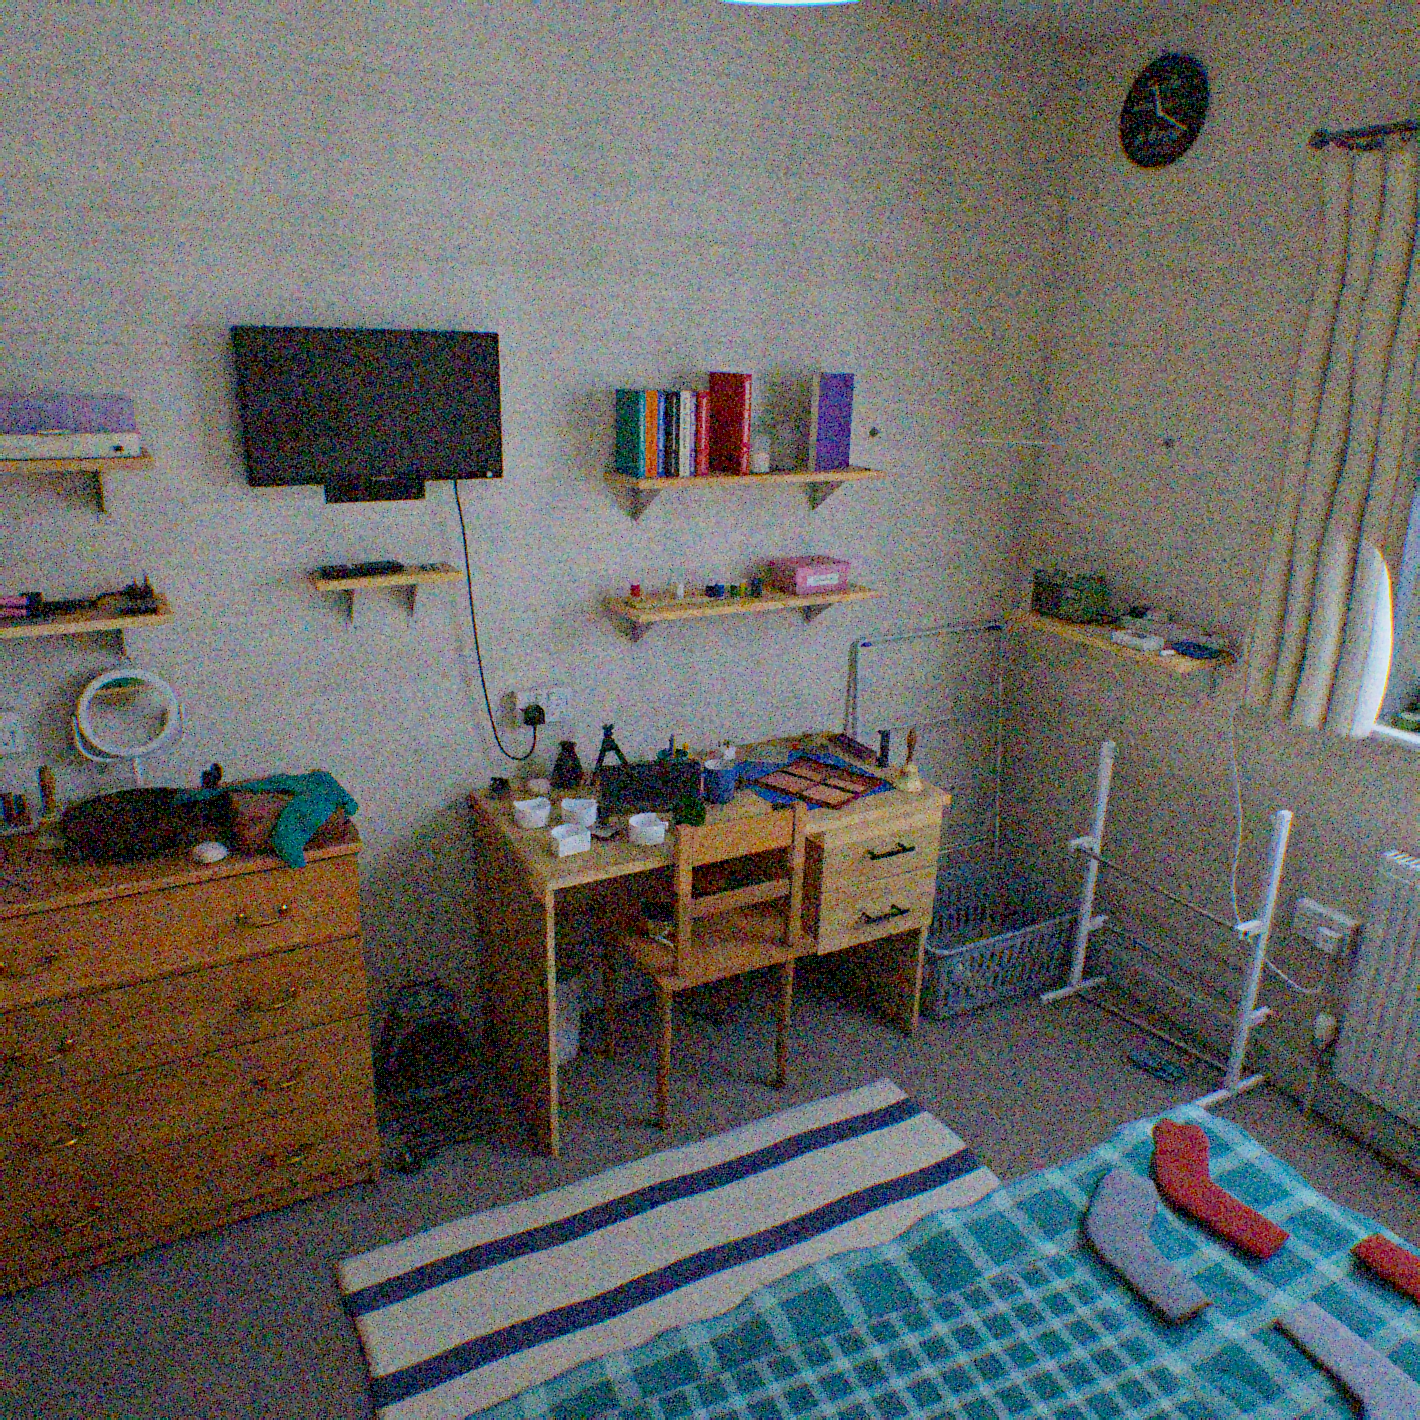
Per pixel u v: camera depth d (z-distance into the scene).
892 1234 2.430
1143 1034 3.170
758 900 2.623
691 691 3.087
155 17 2.093
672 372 2.793
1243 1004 2.826
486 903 2.855
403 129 2.348
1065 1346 1.488
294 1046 2.325
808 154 2.803
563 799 2.678
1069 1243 1.677
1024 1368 1.454
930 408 3.205
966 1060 3.034
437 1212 2.464
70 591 2.293
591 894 3.061
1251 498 2.824
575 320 2.638
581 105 2.507
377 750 2.702
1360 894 2.706
